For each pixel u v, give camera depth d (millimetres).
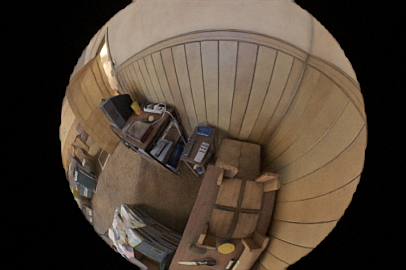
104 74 680
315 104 224
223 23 237
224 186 402
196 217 324
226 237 244
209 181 441
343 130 76
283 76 352
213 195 396
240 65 400
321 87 168
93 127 755
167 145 886
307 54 178
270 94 467
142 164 1241
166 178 1137
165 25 248
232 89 531
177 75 540
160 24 234
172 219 782
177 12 176
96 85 588
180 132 1035
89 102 541
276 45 240
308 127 274
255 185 393
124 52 368
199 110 752
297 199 210
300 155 300
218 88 556
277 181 286
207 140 737
